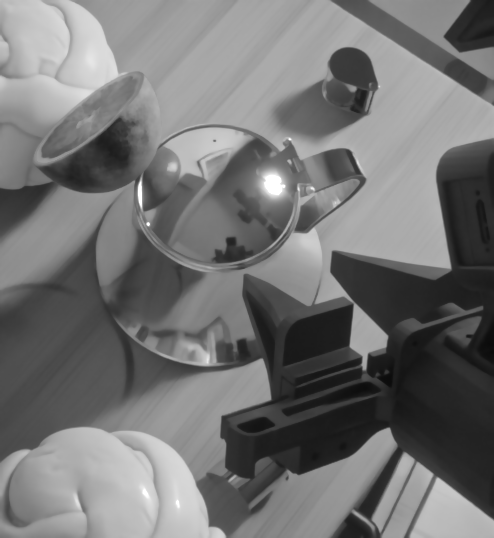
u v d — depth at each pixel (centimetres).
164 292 75.8
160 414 77.1
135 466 67.7
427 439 46.3
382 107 86.4
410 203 83.8
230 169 72.7
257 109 85.7
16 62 75.7
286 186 73.5
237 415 46.0
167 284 75.2
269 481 73.6
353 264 56.1
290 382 47.1
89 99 74.7
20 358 77.9
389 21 138.7
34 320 78.9
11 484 67.7
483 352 45.6
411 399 46.8
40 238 81.0
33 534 65.5
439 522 79.7
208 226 71.6
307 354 47.6
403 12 110.3
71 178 70.6
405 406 47.0
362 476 76.5
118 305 78.6
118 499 66.2
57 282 79.9
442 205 43.8
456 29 58.3
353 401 47.0
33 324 78.7
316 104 86.1
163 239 71.9
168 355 78.1
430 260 82.3
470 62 109.8
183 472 68.7
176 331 77.3
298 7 89.0
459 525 79.7
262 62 87.1
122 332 79.0
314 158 75.8
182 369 78.3
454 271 44.0
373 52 88.0
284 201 73.1
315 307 47.5
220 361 78.2
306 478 76.2
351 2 139.2
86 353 78.3
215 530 70.4
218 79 86.4
